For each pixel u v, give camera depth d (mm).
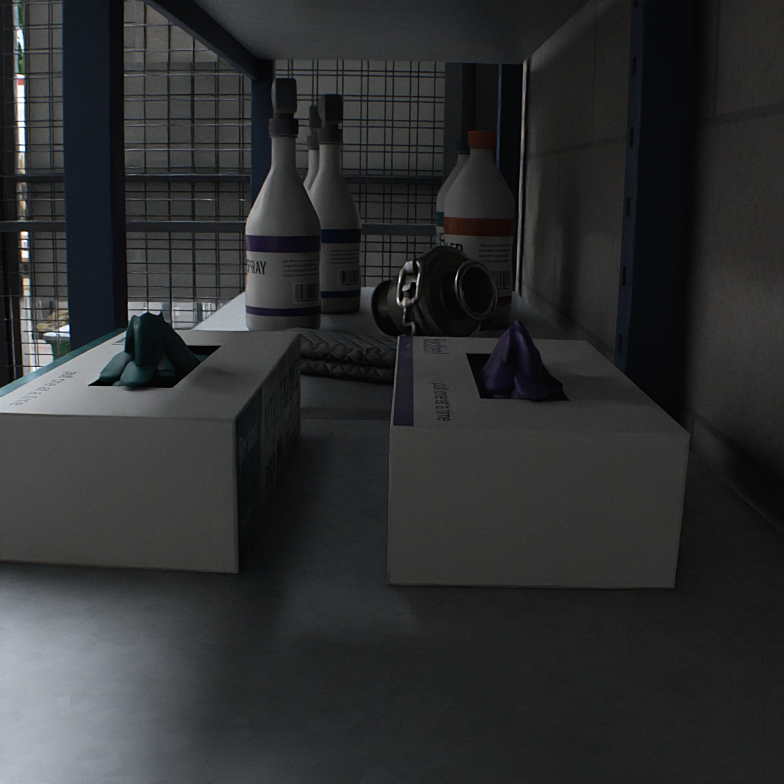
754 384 540
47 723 287
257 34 1234
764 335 525
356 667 331
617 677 324
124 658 332
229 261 1992
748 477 545
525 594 394
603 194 951
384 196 1942
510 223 1122
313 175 1396
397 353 556
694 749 279
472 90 1880
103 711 296
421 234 1885
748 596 390
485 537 396
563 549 396
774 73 506
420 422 396
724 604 383
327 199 1211
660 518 392
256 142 1520
